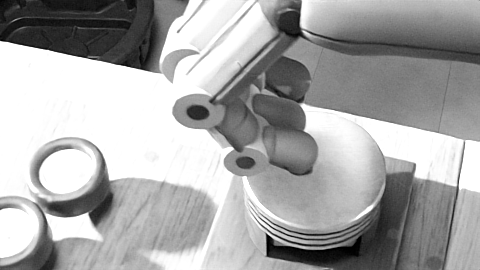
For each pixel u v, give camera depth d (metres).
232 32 0.364
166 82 0.685
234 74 0.368
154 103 0.672
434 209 0.603
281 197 0.511
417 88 1.842
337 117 0.546
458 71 1.870
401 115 1.797
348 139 0.537
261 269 0.544
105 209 0.611
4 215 0.565
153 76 0.690
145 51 1.851
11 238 0.553
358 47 0.341
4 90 0.686
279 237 0.515
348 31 0.335
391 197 0.575
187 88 0.381
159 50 1.935
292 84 0.454
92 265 0.583
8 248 0.551
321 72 1.878
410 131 0.647
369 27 0.333
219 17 0.392
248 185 0.515
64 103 0.675
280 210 0.504
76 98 0.678
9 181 0.629
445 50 0.341
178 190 0.620
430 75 1.864
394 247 0.551
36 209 0.559
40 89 0.685
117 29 1.979
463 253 0.580
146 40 1.807
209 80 0.375
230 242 0.557
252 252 0.552
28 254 0.539
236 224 0.566
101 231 0.600
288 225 0.499
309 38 0.345
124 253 0.588
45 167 0.587
